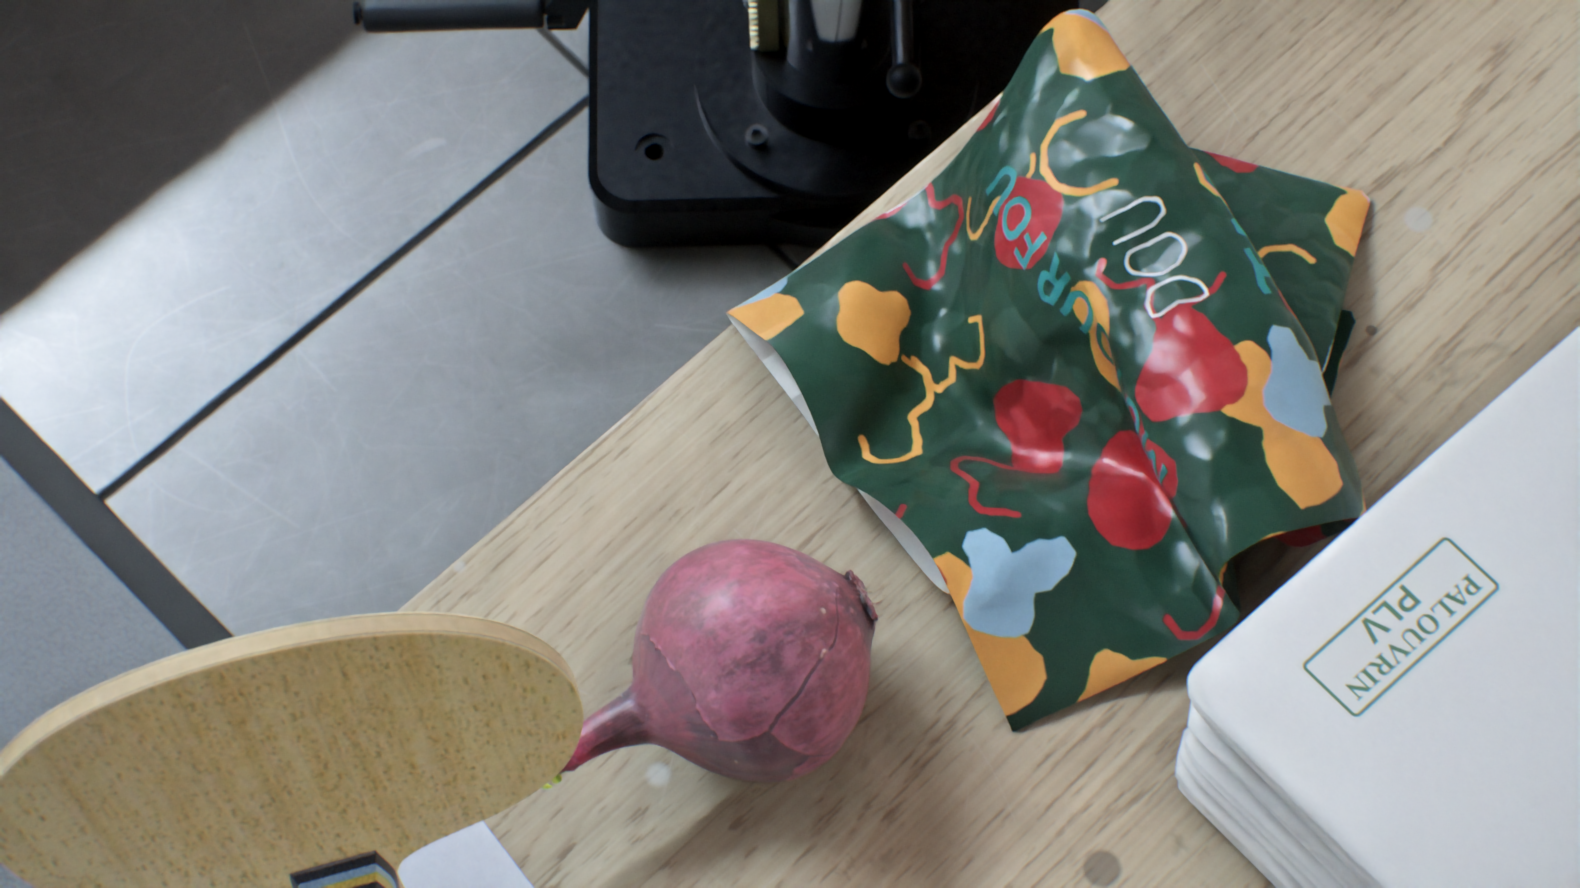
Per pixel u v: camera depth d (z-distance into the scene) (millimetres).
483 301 1884
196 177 1922
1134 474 983
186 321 1882
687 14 1903
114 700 707
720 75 1871
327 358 1870
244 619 1803
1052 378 987
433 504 1830
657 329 1874
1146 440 945
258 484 1837
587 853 953
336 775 789
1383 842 866
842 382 996
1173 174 970
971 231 1015
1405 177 1044
